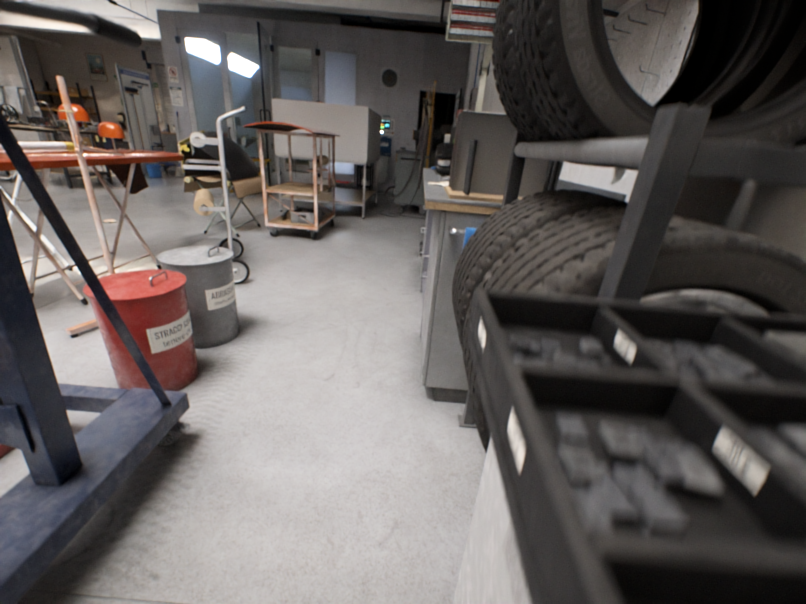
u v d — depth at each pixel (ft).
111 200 17.061
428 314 5.120
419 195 19.783
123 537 3.322
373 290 9.371
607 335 1.219
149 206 16.529
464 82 24.515
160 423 3.808
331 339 6.907
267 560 3.243
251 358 6.111
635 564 0.488
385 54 24.020
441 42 23.650
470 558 1.571
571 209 2.814
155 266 9.670
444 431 4.904
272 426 4.731
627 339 1.107
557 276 1.935
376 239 14.345
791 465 0.736
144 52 36.045
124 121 39.062
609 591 0.422
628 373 0.898
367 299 8.803
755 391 0.887
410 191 19.714
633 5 4.786
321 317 7.719
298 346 6.581
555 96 2.145
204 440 4.428
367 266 11.139
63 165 6.480
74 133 5.636
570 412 0.922
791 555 0.498
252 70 35.173
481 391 1.058
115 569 3.080
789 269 1.759
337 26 23.490
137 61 37.309
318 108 15.993
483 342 1.083
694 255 1.746
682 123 1.352
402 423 4.979
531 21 2.062
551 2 1.834
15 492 2.954
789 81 2.415
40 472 2.966
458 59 23.997
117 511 3.537
